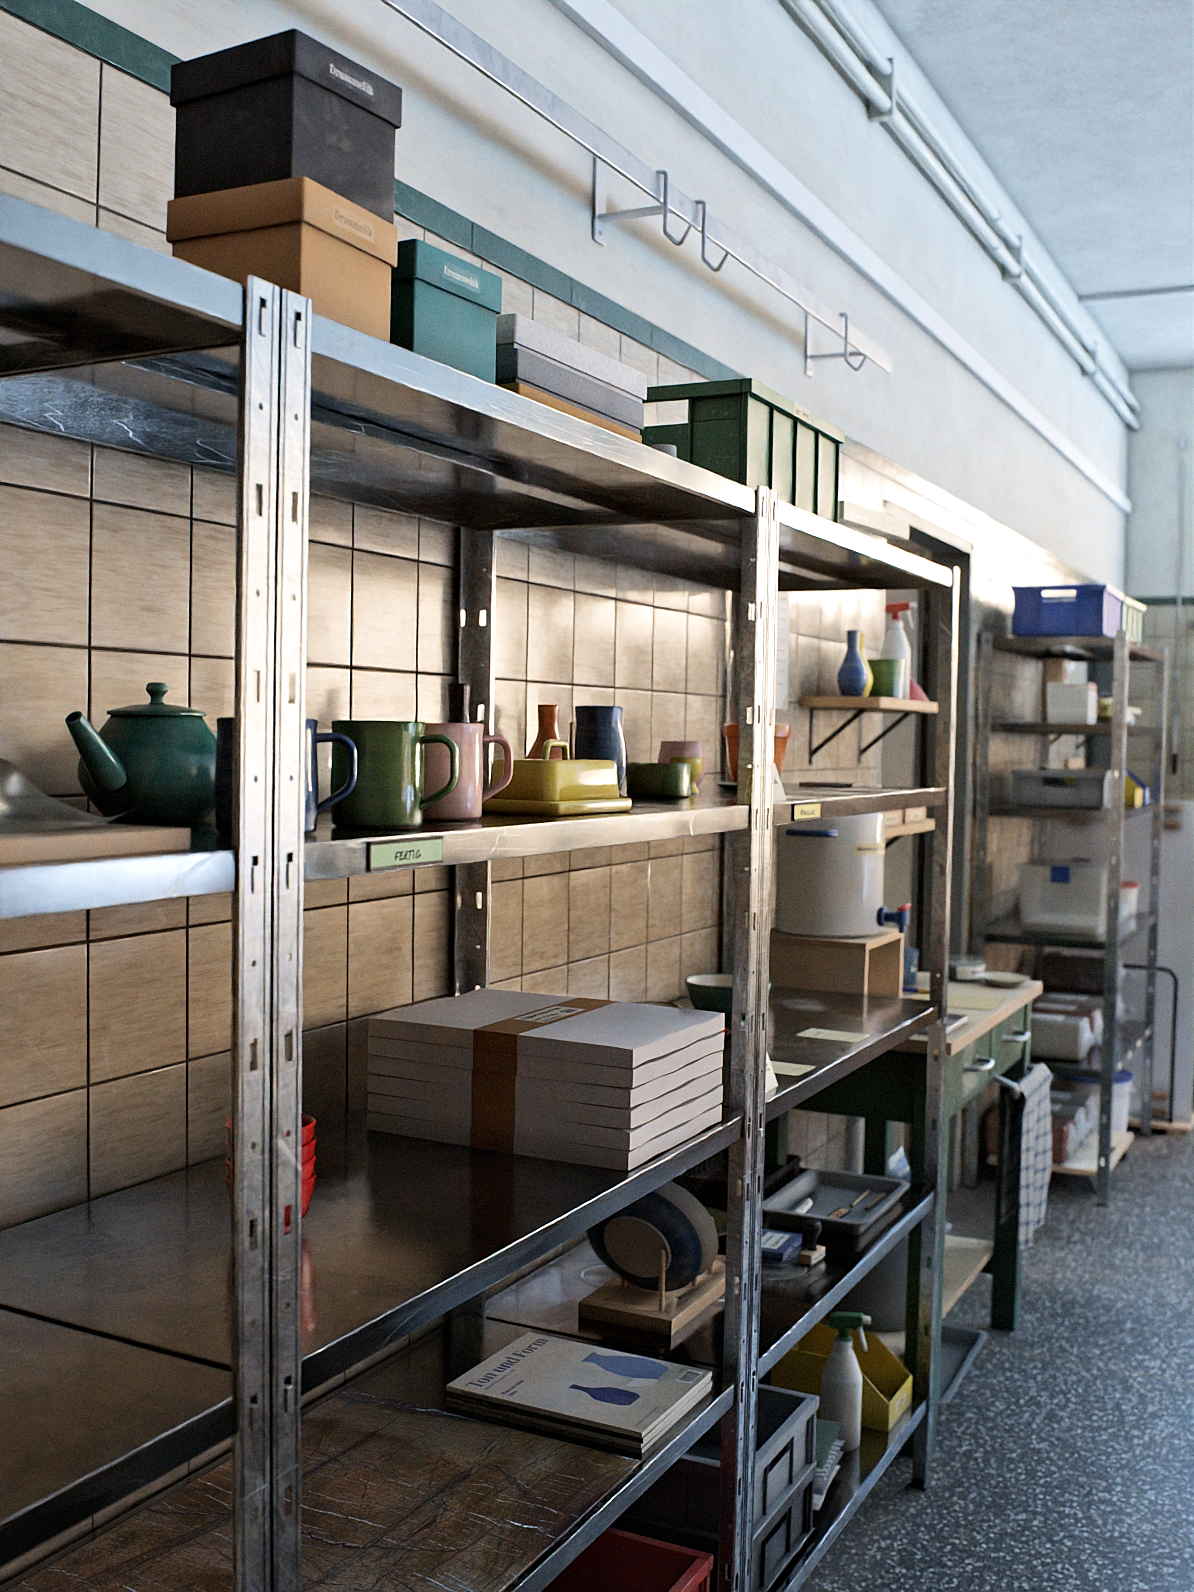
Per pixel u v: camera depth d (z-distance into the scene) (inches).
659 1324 87.30
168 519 66.80
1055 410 237.62
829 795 95.70
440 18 72.83
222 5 68.35
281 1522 46.74
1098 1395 134.59
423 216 83.03
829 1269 98.37
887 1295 128.00
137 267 39.91
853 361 149.10
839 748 148.83
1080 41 158.51
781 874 128.32
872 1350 116.93
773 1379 114.43
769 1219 107.61
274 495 45.03
